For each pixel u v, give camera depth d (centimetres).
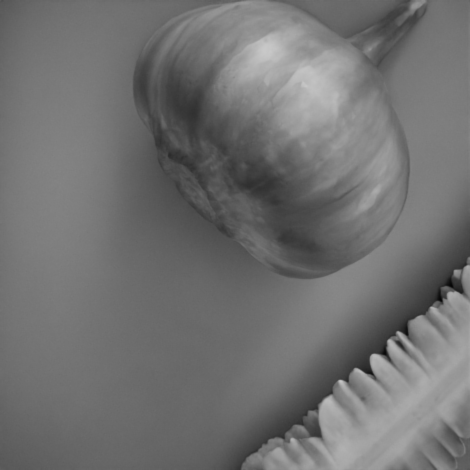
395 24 18.3
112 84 19.5
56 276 20.7
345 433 20.1
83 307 20.9
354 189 15.3
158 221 20.3
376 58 17.8
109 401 21.5
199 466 21.9
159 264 20.6
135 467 21.9
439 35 19.3
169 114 15.6
